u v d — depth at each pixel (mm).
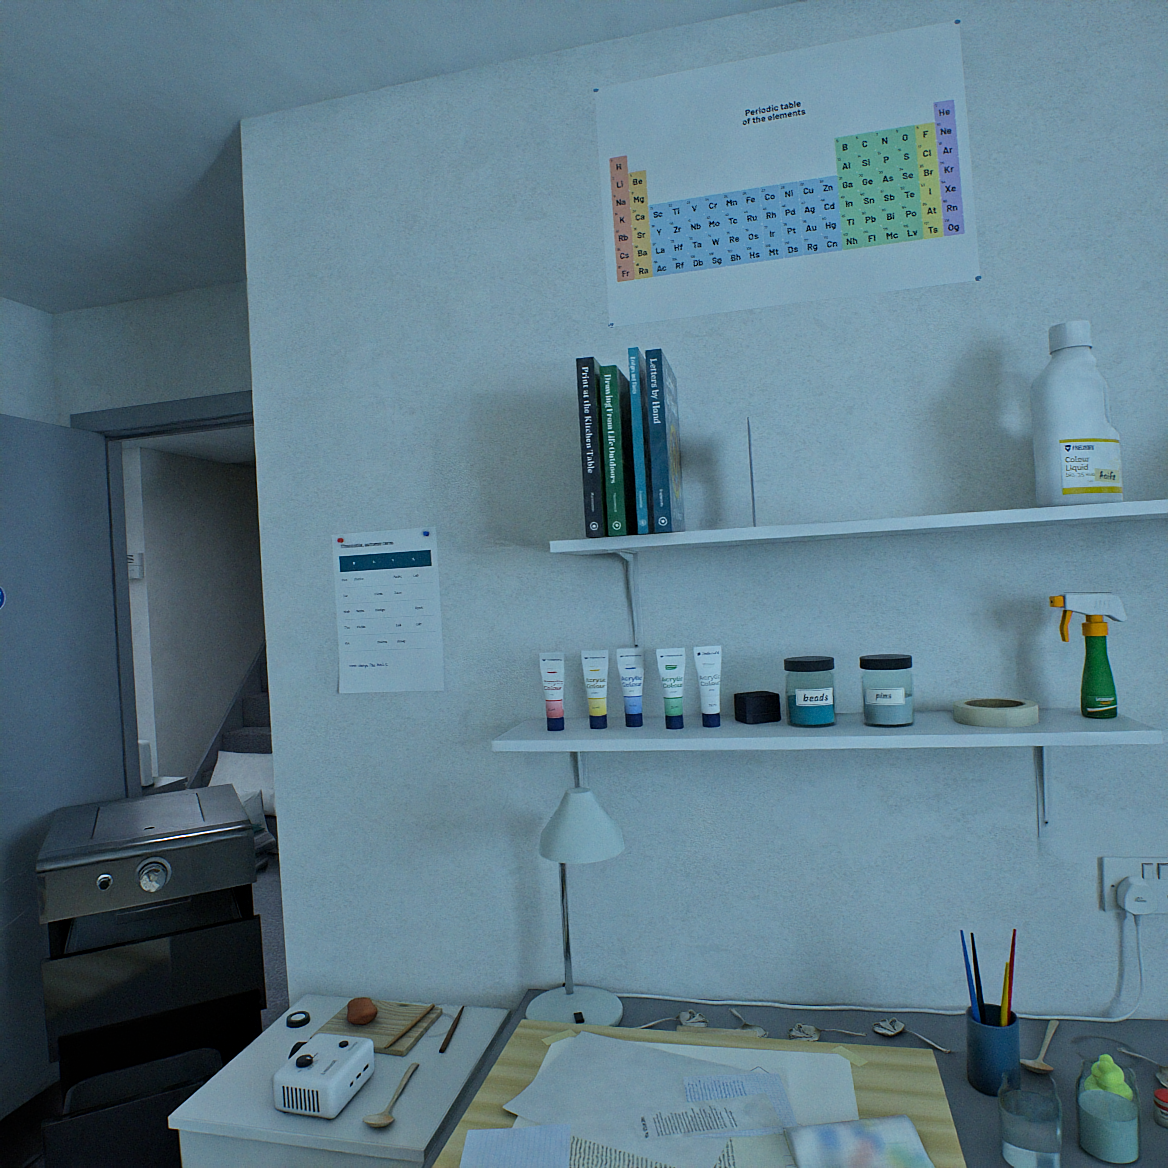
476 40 1399
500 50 1430
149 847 1870
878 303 1323
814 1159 921
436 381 1501
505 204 1466
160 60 1393
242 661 5640
